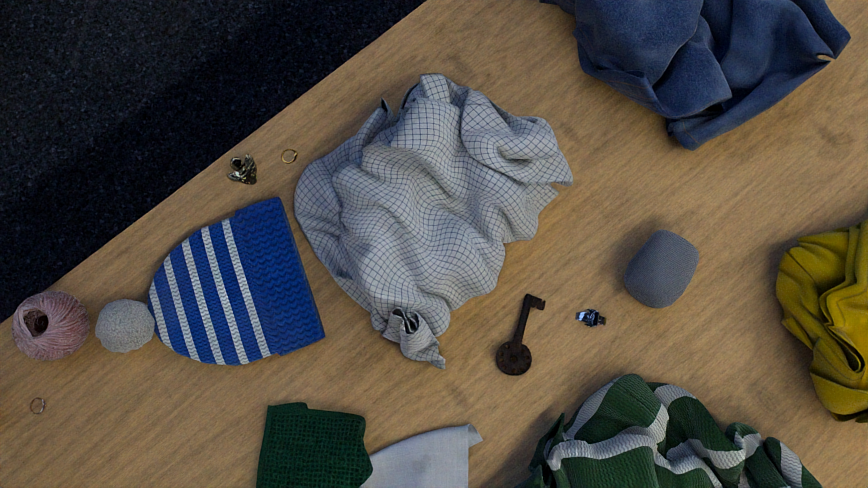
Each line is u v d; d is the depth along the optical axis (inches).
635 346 34.66
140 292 35.67
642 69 35.46
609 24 34.57
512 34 38.39
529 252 35.77
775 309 34.92
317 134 37.34
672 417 33.09
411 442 33.27
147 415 34.34
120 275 35.87
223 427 34.16
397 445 33.34
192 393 34.53
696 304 35.05
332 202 35.59
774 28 35.53
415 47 38.33
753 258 35.50
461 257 31.90
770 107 34.44
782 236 35.71
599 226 36.00
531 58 38.07
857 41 37.94
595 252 35.71
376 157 32.67
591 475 30.10
